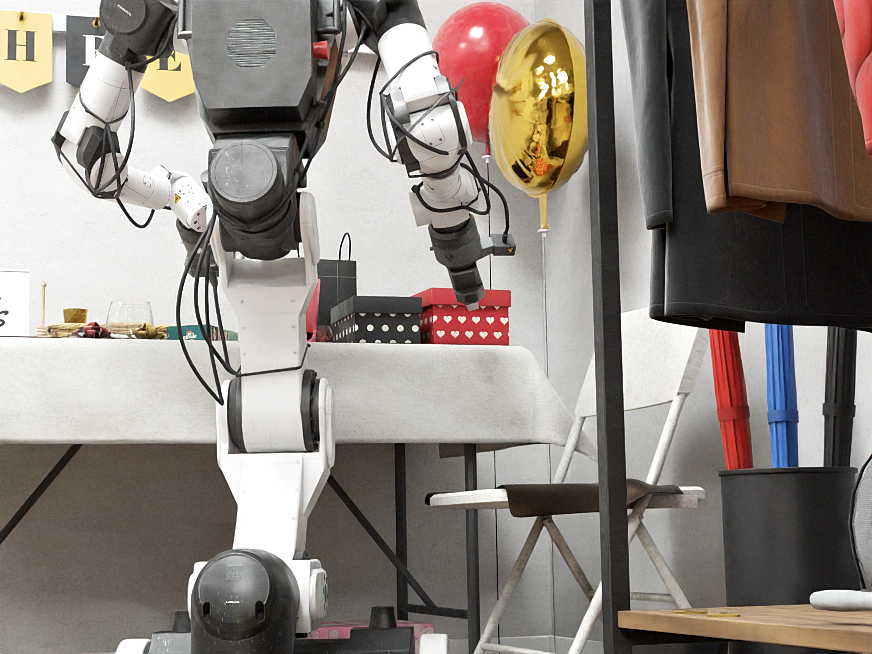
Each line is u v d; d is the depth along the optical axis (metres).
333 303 3.650
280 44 2.815
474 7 3.811
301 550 2.828
